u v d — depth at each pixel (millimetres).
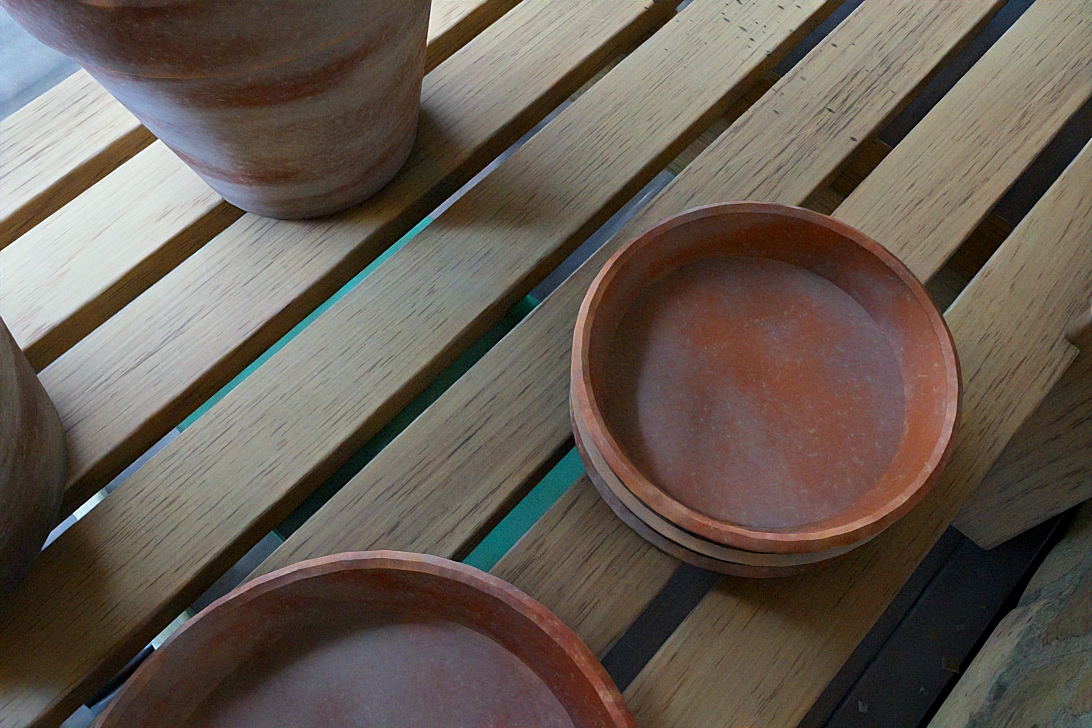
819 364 336
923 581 551
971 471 362
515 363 385
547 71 458
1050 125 440
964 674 510
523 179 428
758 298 348
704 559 320
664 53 462
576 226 416
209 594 551
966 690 487
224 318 396
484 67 459
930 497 357
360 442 384
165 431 389
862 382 332
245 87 306
